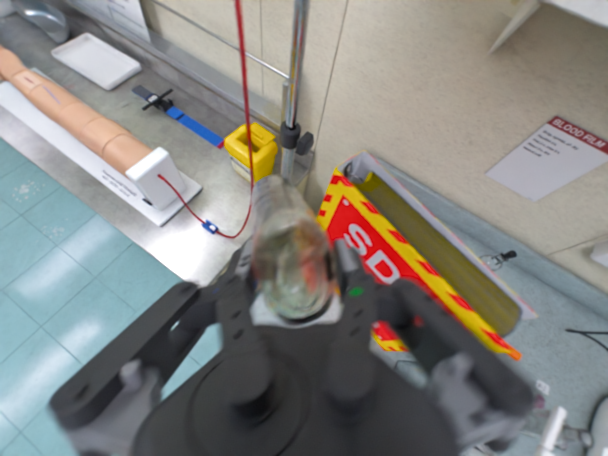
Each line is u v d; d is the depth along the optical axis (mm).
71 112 646
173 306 104
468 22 381
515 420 73
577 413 523
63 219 1482
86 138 633
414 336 116
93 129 631
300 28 313
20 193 1516
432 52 433
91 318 1295
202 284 662
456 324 96
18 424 1105
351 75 544
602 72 342
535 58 369
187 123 865
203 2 623
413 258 290
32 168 1588
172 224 719
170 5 691
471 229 642
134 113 860
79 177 746
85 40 967
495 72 405
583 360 567
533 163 466
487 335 263
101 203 721
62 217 1486
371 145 649
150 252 681
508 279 627
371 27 458
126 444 68
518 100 415
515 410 72
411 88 495
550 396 530
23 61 900
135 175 582
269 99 737
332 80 578
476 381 80
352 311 95
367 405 70
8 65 714
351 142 679
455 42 407
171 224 718
